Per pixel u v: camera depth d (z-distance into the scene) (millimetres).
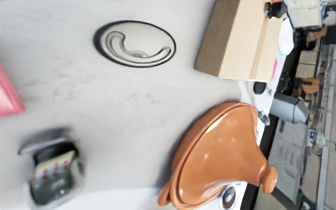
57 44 146
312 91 1975
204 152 262
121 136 199
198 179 251
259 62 335
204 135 271
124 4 189
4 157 127
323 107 2433
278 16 317
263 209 1776
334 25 3038
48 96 144
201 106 319
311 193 2012
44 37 139
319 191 1942
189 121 295
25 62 132
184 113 283
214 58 245
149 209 241
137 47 192
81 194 170
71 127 159
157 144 242
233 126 320
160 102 240
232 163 269
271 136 2378
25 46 131
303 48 3471
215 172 260
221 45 243
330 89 2676
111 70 183
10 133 129
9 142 129
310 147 2347
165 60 226
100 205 186
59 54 148
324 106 2491
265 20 340
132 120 208
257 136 559
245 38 274
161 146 249
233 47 245
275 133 2322
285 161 2004
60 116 152
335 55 3044
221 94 374
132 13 197
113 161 194
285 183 1855
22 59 130
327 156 2116
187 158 243
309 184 2081
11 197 132
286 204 1738
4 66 123
